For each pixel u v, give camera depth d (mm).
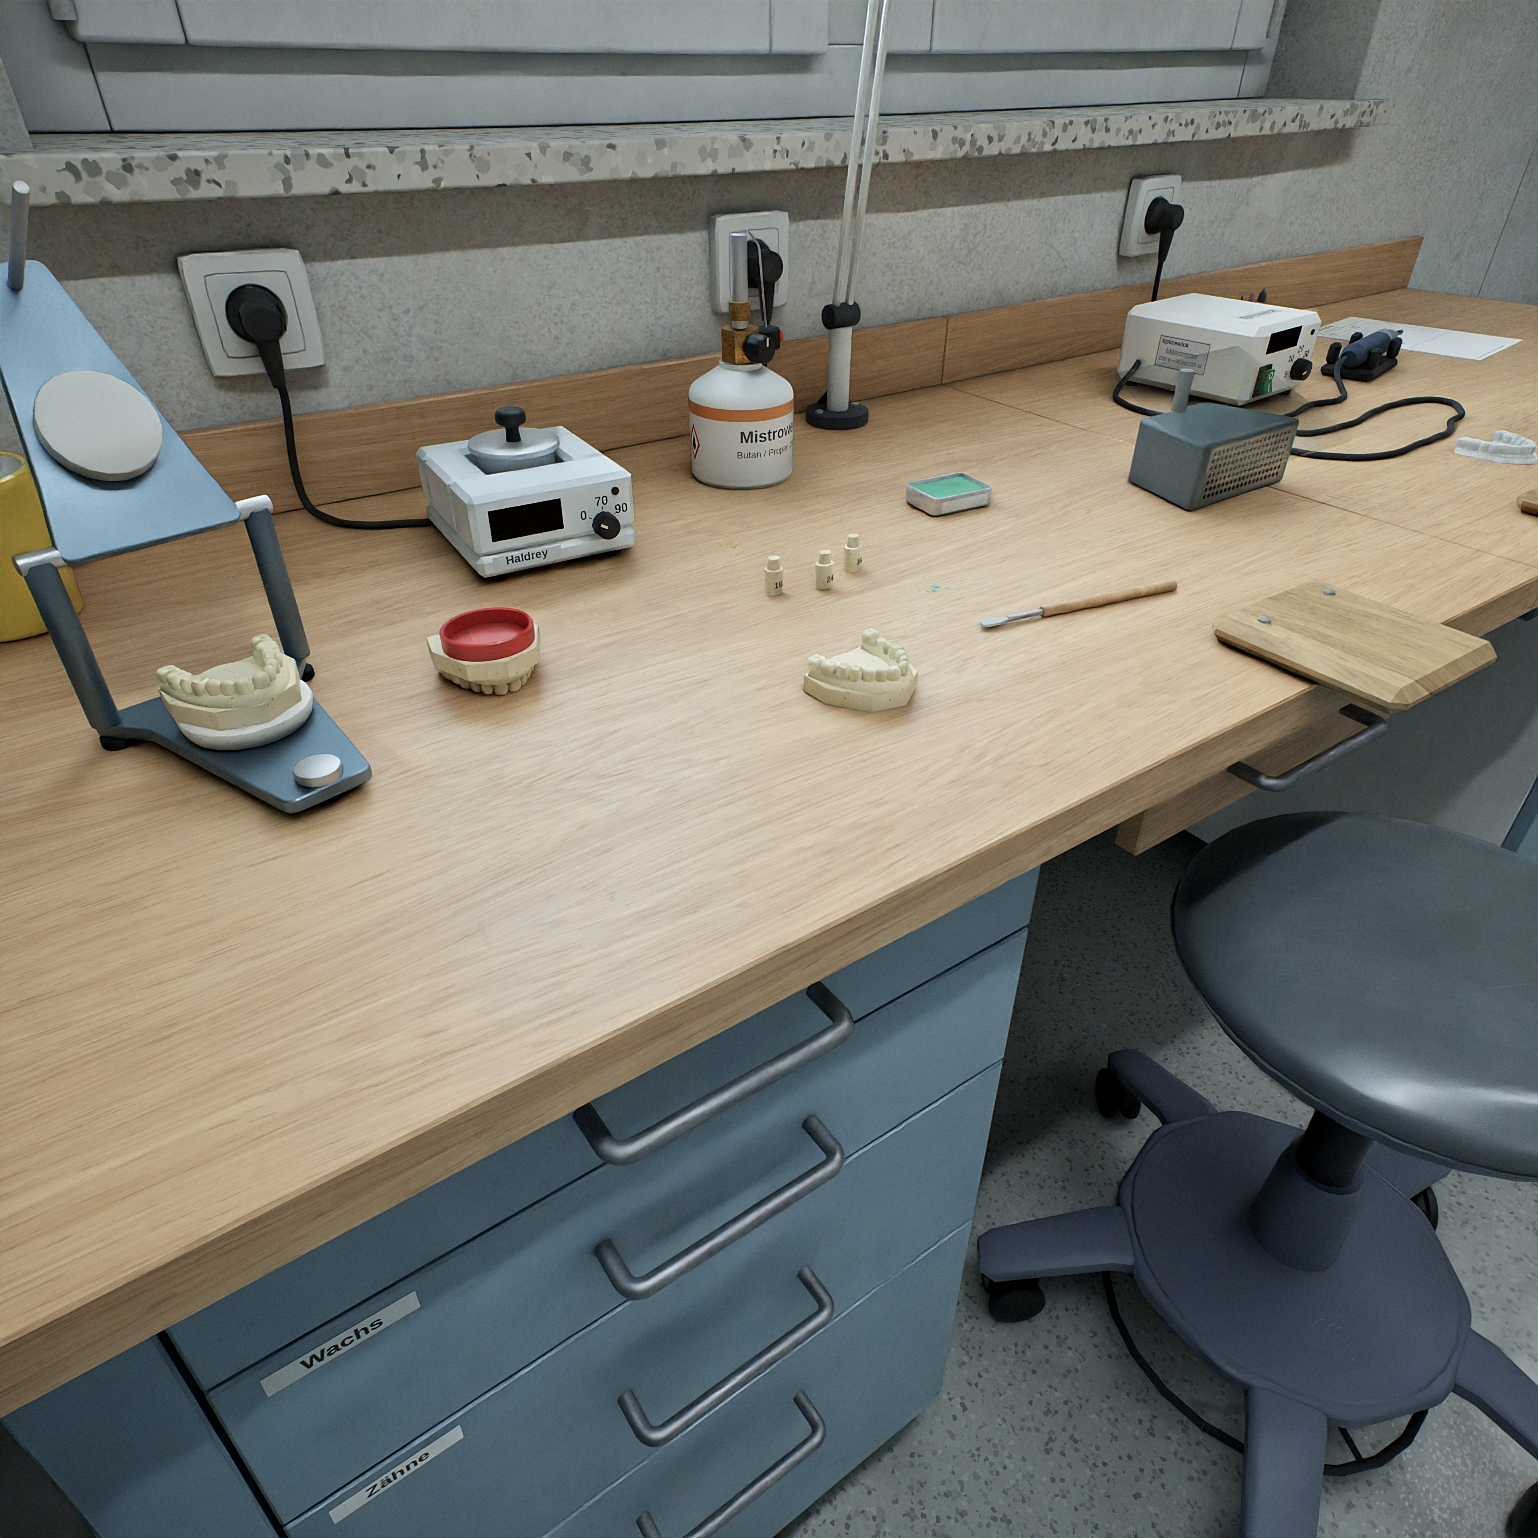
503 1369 519
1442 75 1470
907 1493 979
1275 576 749
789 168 929
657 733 573
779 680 623
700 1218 561
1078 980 1513
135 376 757
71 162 656
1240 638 645
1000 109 1231
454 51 876
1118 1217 1043
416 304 841
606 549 762
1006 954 624
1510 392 1145
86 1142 358
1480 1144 661
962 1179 747
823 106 1101
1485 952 780
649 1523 688
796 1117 570
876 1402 859
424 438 877
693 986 417
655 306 958
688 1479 711
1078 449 989
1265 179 1360
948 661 643
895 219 1064
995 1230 1078
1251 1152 1091
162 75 792
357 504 859
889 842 494
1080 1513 968
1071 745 565
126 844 491
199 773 539
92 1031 398
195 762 533
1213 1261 992
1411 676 592
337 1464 476
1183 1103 1156
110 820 506
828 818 510
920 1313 823
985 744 566
